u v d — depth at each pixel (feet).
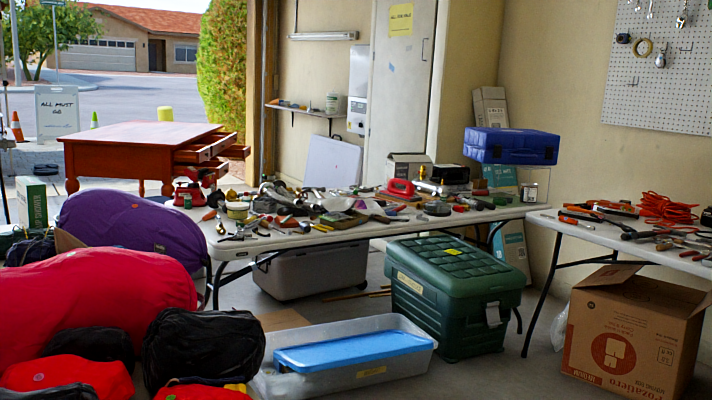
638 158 10.651
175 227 5.824
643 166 10.583
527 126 12.746
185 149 15.449
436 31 12.565
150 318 4.184
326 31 17.980
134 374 4.095
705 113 9.551
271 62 20.817
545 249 12.578
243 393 3.551
